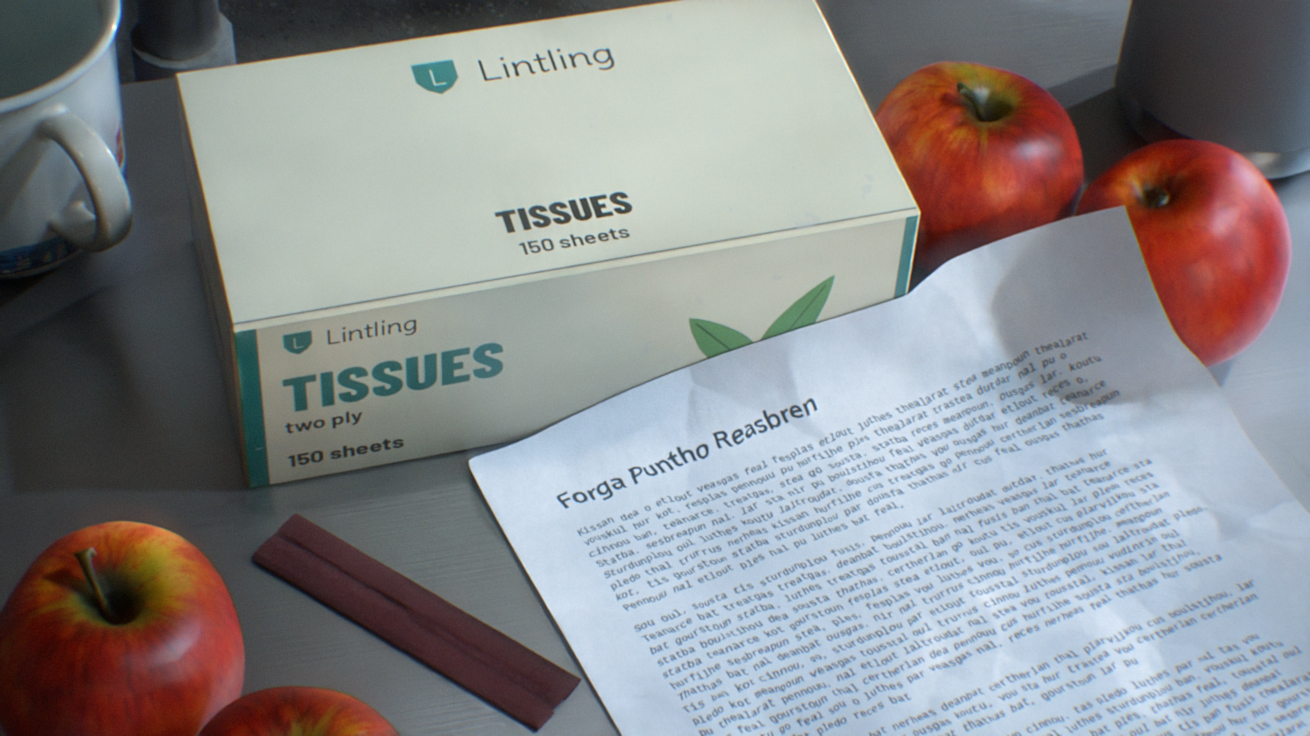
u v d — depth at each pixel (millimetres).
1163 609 728
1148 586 734
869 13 905
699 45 783
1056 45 896
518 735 694
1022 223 778
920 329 772
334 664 708
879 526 745
